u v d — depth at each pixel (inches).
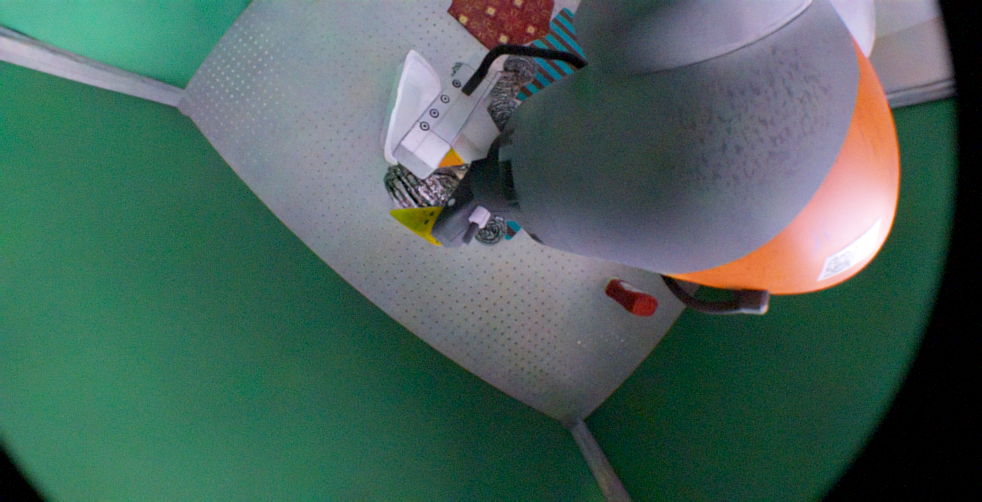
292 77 29.16
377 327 24.44
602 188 4.26
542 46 29.21
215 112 29.01
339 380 15.59
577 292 28.00
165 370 7.85
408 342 25.54
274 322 16.20
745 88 2.06
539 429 23.09
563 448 21.21
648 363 26.27
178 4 21.22
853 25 2.25
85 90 14.75
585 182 4.57
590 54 3.89
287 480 7.21
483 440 17.56
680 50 2.48
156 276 11.49
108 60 17.42
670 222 3.22
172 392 7.25
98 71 15.94
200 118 28.98
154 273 11.51
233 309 14.43
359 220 28.90
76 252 7.69
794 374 9.29
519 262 28.20
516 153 6.02
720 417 13.25
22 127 7.20
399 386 18.77
